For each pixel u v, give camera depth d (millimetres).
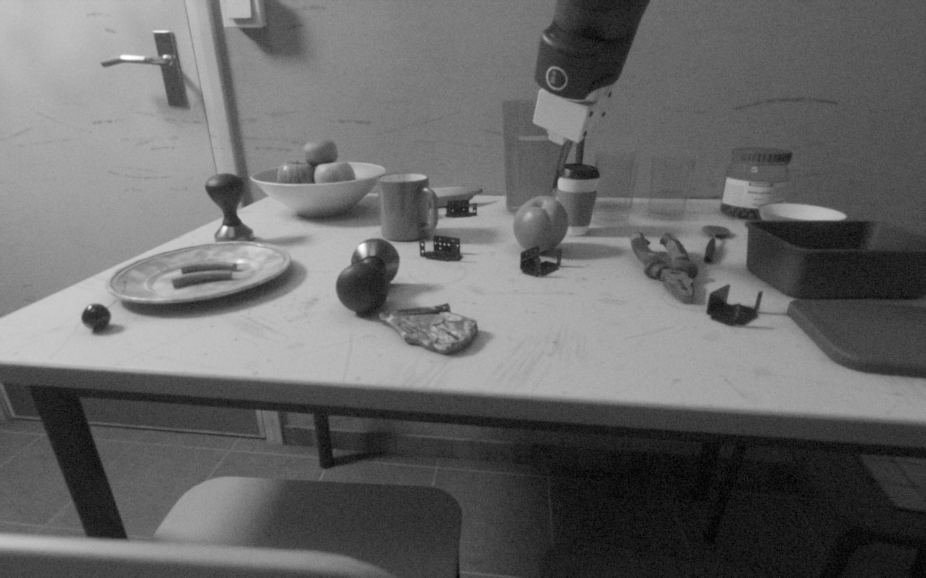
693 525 1171
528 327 509
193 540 614
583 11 450
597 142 1040
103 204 1242
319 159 917
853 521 631
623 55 489
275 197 887
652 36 956
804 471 712
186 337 496
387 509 656
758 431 384
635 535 1147
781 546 1116
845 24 910
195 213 1219
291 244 779
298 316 538
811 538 1135
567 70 470
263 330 509
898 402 386
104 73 1119
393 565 580
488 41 995
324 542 610
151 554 199
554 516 1199
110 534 610
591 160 1055
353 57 1038
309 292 600
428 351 466
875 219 1027
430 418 483
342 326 515
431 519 640
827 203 1027
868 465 717
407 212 765
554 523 1180
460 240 789
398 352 465
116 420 1509
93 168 1209
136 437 1482
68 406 543
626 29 462
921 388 403
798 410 378
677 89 984
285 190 847
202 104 1117
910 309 512
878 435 373
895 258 539
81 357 462
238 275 641
